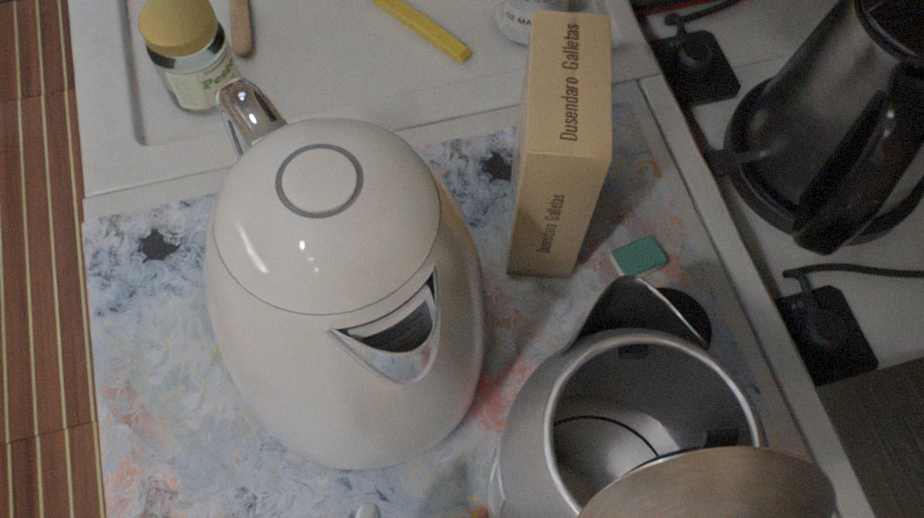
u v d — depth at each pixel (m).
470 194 0.642
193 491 0.536
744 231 0.716
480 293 0.448
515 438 0.387
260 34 0.727
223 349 0.426
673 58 0.778
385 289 0.360
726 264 0.624
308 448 0.483
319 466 0.533
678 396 0.482
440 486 0.542
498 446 0.418
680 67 0.769
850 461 0.567
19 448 1.448
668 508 0.281
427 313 0.390
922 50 0.541
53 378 1.506
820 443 0.564
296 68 0.712
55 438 1.457
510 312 0.599
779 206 0.712
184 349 0.579
